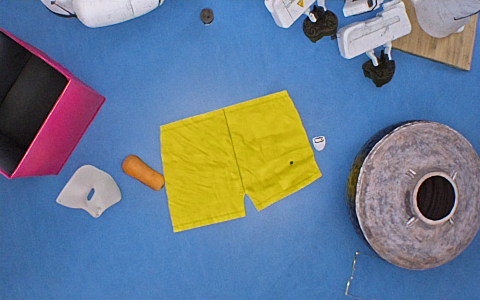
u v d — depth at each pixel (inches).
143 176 46.16
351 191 37.81
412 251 36.07
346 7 39.01
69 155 47.97
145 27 48.38
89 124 48.08
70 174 48.08
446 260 36.71
